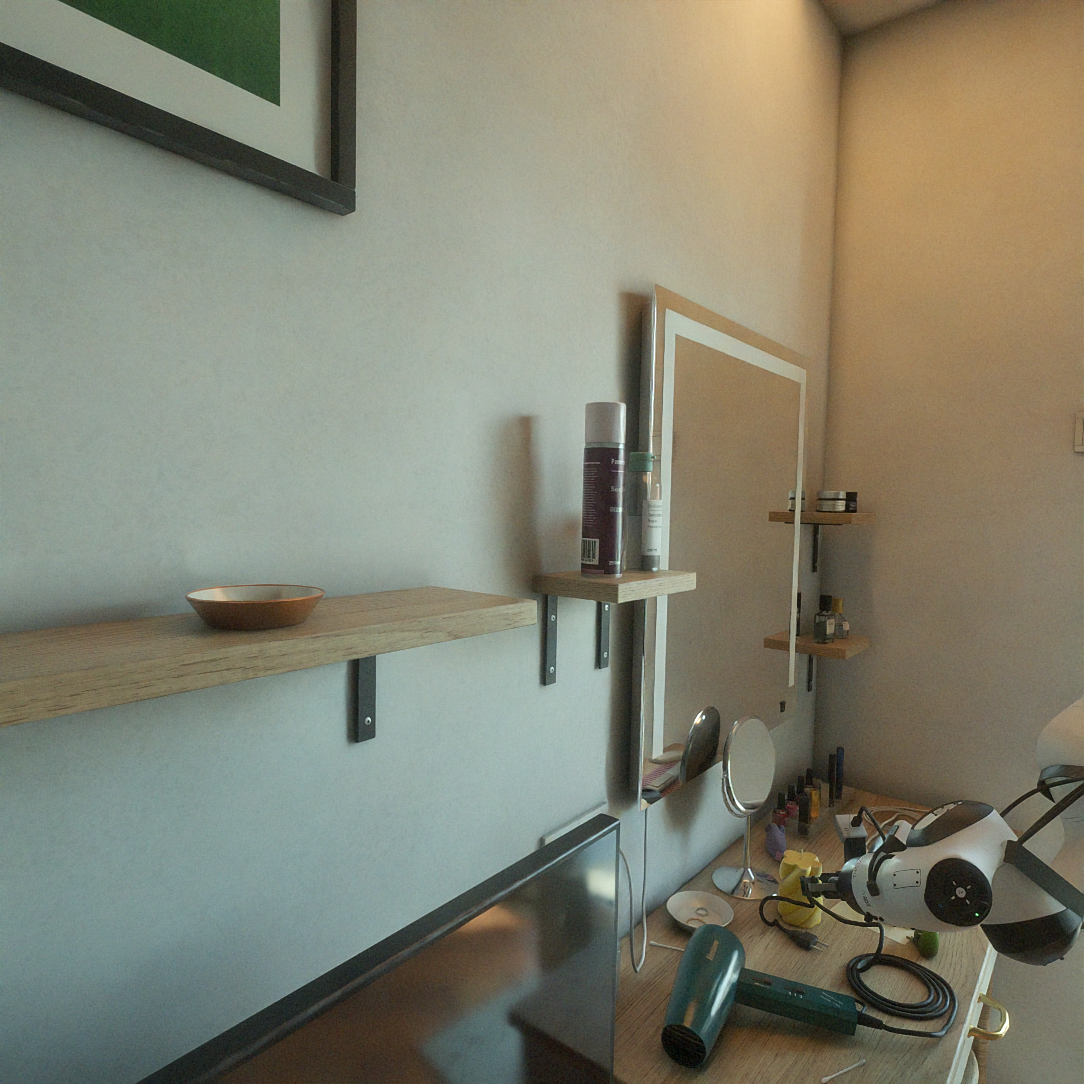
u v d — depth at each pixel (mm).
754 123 1389
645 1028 952
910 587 1707
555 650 967
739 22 1316
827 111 1702
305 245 654
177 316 569
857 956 1103
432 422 784
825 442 1814
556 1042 651
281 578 652
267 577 641
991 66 1574
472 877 872
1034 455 1546
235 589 581
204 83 563
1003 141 1564
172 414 570
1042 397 1534
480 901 567
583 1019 683
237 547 618
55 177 501
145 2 527
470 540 839
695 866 1353
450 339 799
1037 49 1521
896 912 851
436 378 785
